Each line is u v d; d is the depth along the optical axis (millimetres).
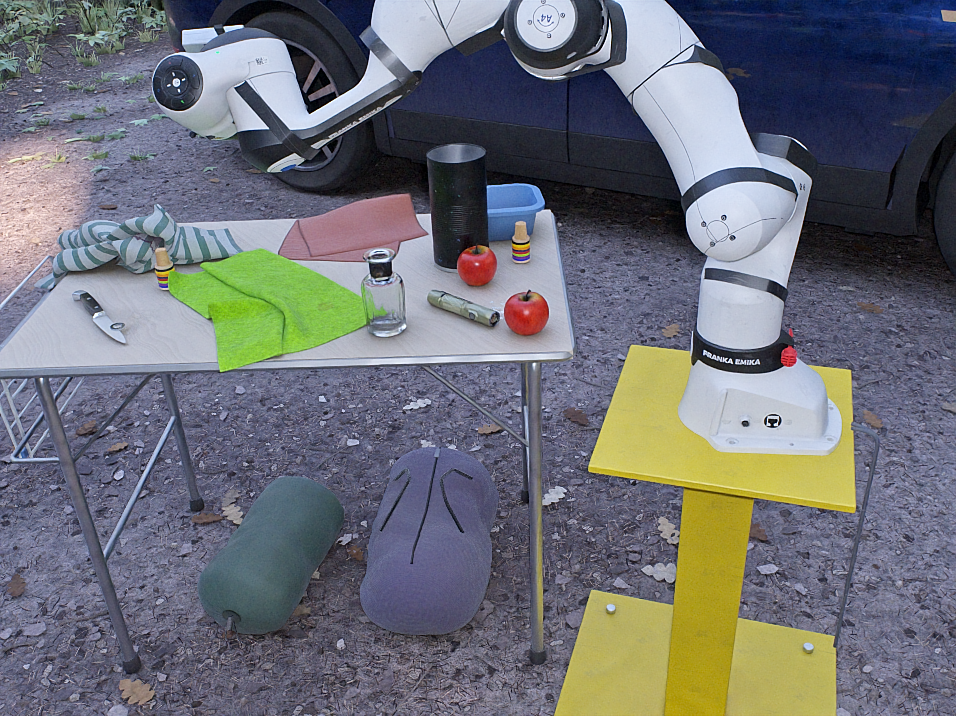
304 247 1789
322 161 3915
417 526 1856
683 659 1573
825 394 1303
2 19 7793
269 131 1224
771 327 1248
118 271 1736
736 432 1307
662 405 1400
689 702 1619
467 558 1798
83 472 2388
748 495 1228
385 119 3615
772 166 1147
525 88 3244
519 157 3412
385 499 1965
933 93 2609
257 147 1229
